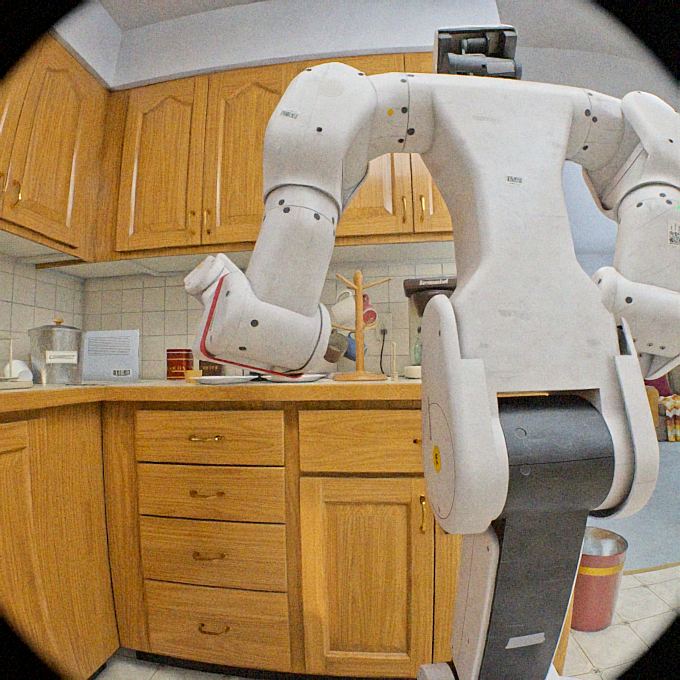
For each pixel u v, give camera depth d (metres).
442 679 0.473
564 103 0.437
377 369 1.544
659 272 0.379
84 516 0.934
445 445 0.380
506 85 0.441
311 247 0.396
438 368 0.401
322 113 0.394
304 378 1.050
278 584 0.940
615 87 1.502
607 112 0.439
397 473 0.945
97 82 1.329
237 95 1.338
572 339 0.384
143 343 1.652
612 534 1.272
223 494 0.963
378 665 0.904
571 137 0.459
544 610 0.391
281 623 0.934
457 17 1.252
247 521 0.971
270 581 0.943
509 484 0.346
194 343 0.452
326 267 0.420
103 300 1.684
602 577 1.114
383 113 0.438
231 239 1.302
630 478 0.350
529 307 0.389
